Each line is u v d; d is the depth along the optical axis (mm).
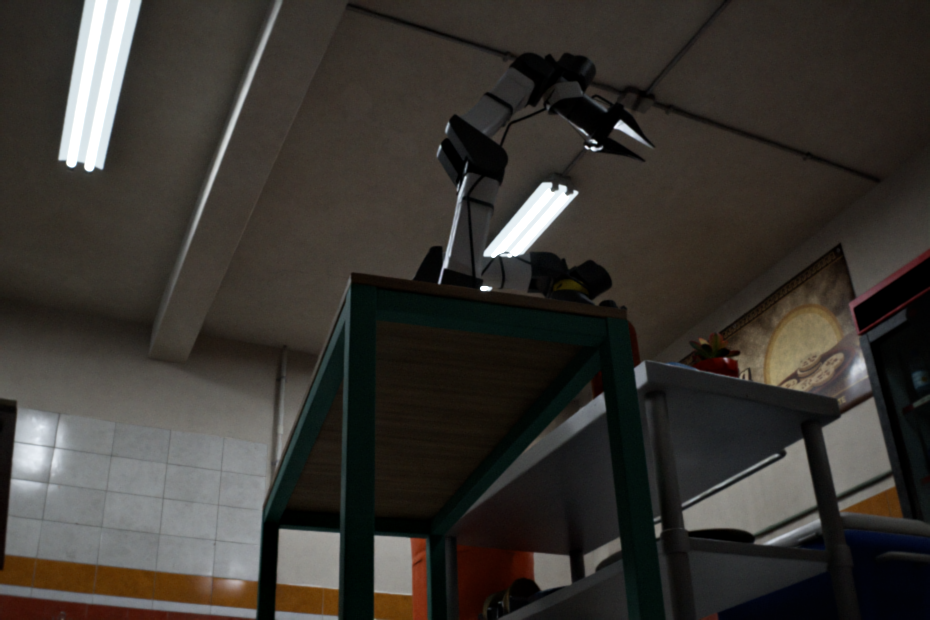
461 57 3871
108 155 4309
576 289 1919
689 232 5009
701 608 1793
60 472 5029
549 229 4948
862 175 4591
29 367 5224
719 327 5667
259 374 5819
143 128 4162
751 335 5381
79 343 5416
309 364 5999
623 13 3688
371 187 4595
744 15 3706
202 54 3796
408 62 3885
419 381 1376
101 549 4938
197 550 5155
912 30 3779
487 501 1985
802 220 4940
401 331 1247
